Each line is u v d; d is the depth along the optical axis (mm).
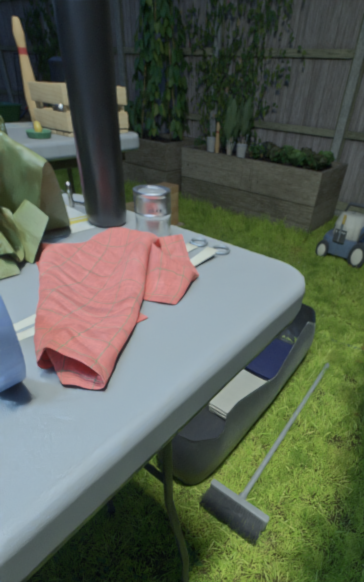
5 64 5772
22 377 207
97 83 361
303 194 2976
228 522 1034
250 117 3407
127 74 4409
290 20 3086
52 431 196
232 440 1154
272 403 1486
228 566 976
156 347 262
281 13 3104
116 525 1048
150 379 234
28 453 184
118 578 931
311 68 3162
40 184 357
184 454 1030
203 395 261
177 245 388
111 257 355
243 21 3321
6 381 196
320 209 3135
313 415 1392
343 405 1479
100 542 991
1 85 6123
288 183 3011
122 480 213
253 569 973
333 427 1373
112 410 211
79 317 266
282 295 340
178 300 315
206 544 995
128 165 4083
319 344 1815
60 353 228
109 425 202
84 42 339
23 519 160
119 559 975
